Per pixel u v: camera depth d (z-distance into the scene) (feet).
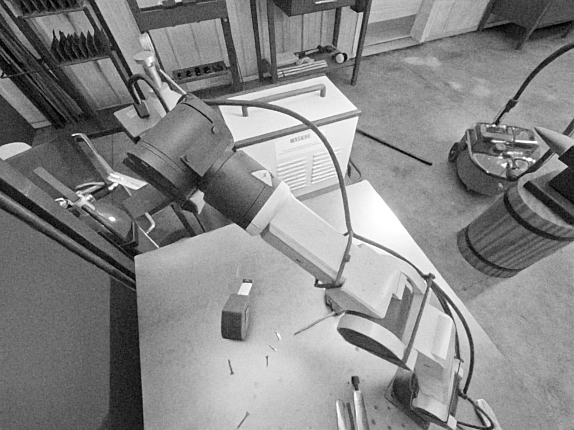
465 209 6.024
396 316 0.804
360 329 0.773
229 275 2.214
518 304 4.775
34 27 6.314
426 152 7.154
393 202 6.193
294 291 2.120
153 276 2.226
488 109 8.210
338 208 2.591
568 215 3.678
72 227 1.922
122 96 8.499
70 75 7.335
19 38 6.612
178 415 1.674
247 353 1.869
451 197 6.236
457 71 9.594
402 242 2.354
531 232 4.016
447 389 1.043
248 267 2.252
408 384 1.504
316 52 9.219
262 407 1.687
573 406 3.905
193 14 6.531
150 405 1.708
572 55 10.067
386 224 2.469
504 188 5.677
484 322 4.612
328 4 6.855
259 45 8.553
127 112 0.962
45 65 7.201
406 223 5.845
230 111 3.140
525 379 4.114
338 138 3.296
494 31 11.482
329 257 0.746
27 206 1.646
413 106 8.404
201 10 6.529
